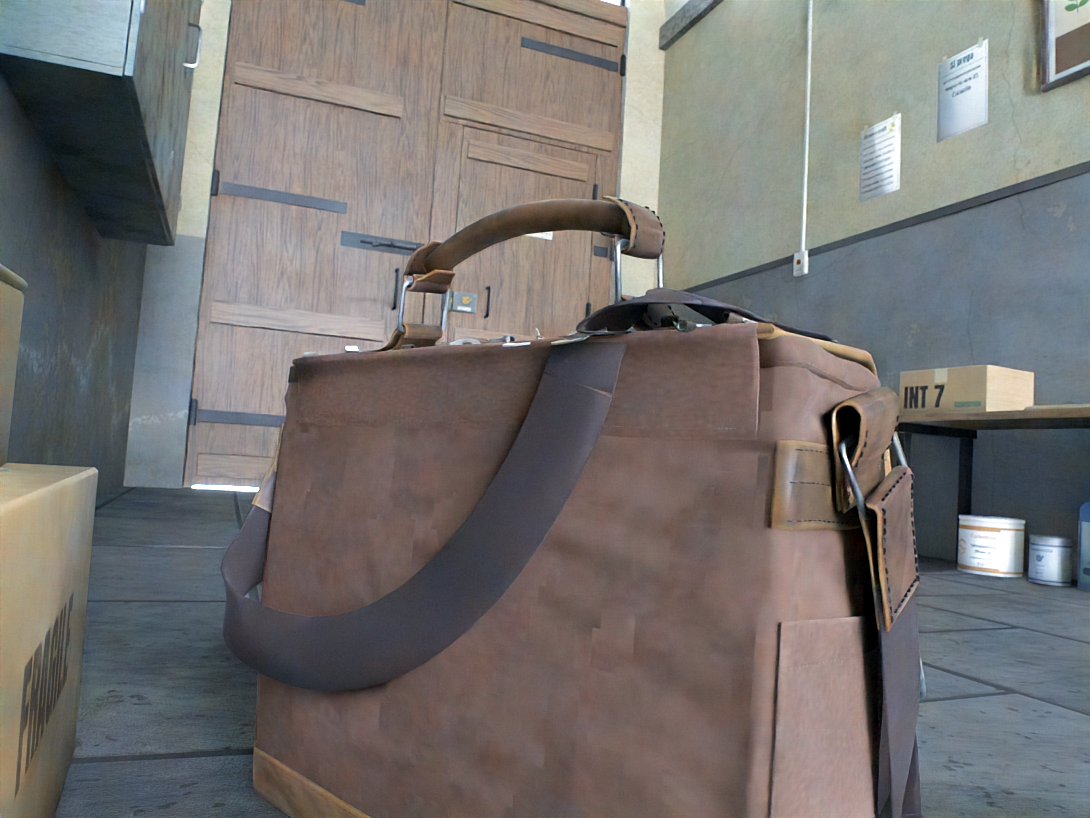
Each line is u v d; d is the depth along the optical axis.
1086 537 1.964
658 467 0.344
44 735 0.419
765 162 3.757
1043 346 2.375
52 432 2.012
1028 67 2.488
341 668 0.463
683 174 4.459
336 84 4.052
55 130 1.581
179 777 0.571
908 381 2.455
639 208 0.405
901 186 2.955
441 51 4.292
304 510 0.524
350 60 4.105
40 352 1.808
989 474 2.512
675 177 4.540
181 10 1.988
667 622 0.328
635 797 0.330
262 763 0.535
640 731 0.332
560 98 4.548
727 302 3.958
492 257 4.360
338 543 0.492
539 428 0.378
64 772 0.531
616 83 4.688
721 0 4.204
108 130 1.568
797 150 3.542
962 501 2.507
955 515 2.618
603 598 0.351
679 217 4.462
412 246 4.169
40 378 1.831
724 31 4.179
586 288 4.566
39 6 1.278
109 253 2.640
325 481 0.513
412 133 4.215
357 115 4.109
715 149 4.172
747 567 0.309
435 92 4.271
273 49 3.962
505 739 0.380
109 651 0.886
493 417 0.416
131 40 1.331
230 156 3.869
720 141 4.133
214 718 0.701
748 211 3.854
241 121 3.893
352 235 4.074
